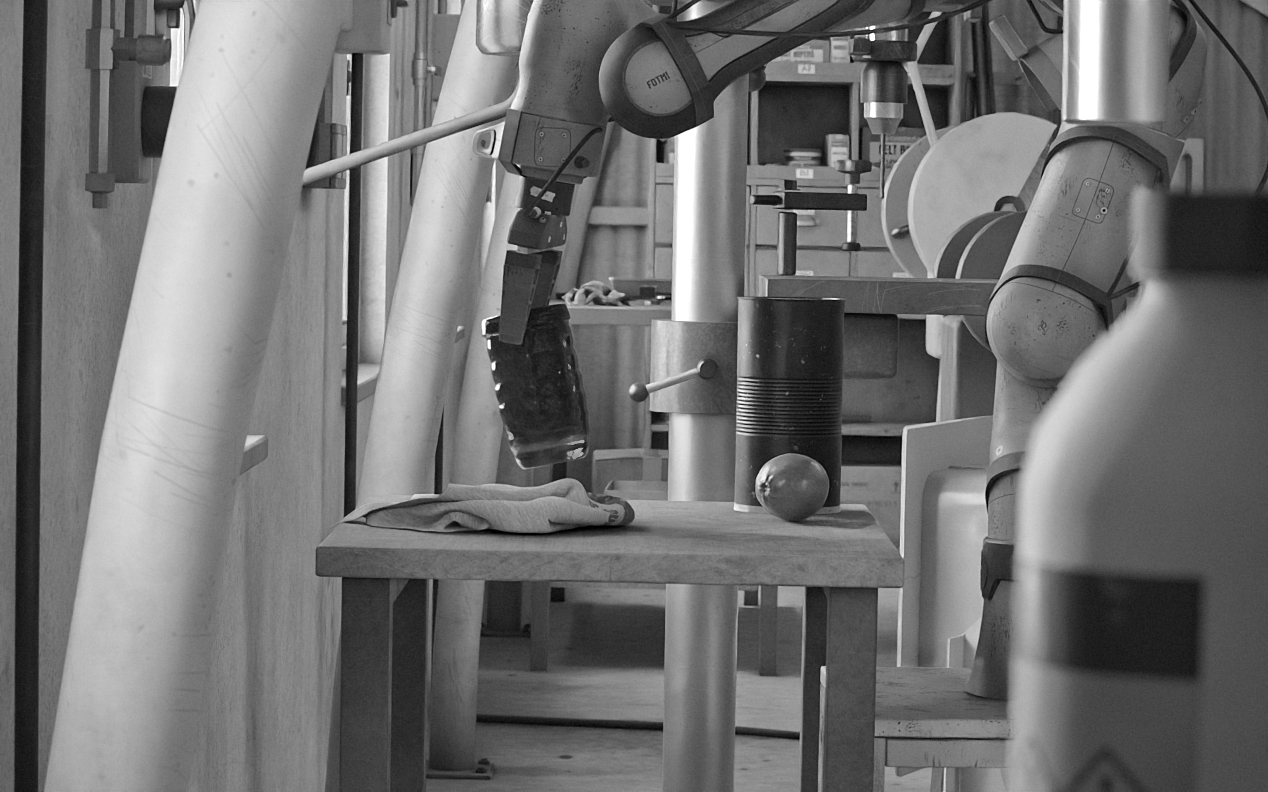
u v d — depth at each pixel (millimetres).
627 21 3353
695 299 4125
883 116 4130
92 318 3287
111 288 3399
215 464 2289
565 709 8198
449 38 7835
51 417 3072
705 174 4117
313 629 5505
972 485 4866
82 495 3248
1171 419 746
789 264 4266
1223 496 739
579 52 3333
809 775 3589
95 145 3004
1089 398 761
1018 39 4117
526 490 3266
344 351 6506
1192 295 763
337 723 4747
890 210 8034
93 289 3290
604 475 9950
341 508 5963
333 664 5863
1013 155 7148
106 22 3000
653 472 9948
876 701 3307
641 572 3061
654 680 8745
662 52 3246
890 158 11734
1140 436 747
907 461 4830
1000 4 12024
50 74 3028
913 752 3195
